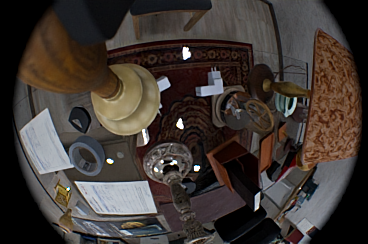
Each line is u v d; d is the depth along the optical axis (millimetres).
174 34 965
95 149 269
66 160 271
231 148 410
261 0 1067
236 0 1010
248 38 1182
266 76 385
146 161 334
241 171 327
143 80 119
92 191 326
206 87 314
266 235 575
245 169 441
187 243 129
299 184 869
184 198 230
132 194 379
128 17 799
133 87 89
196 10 597
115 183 349
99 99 80
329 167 731
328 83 101
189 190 413
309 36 793
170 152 335
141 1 435
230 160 371
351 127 68
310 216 774
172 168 322
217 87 321
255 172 366
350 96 66
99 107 82
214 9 988
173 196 244
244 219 821
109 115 85
